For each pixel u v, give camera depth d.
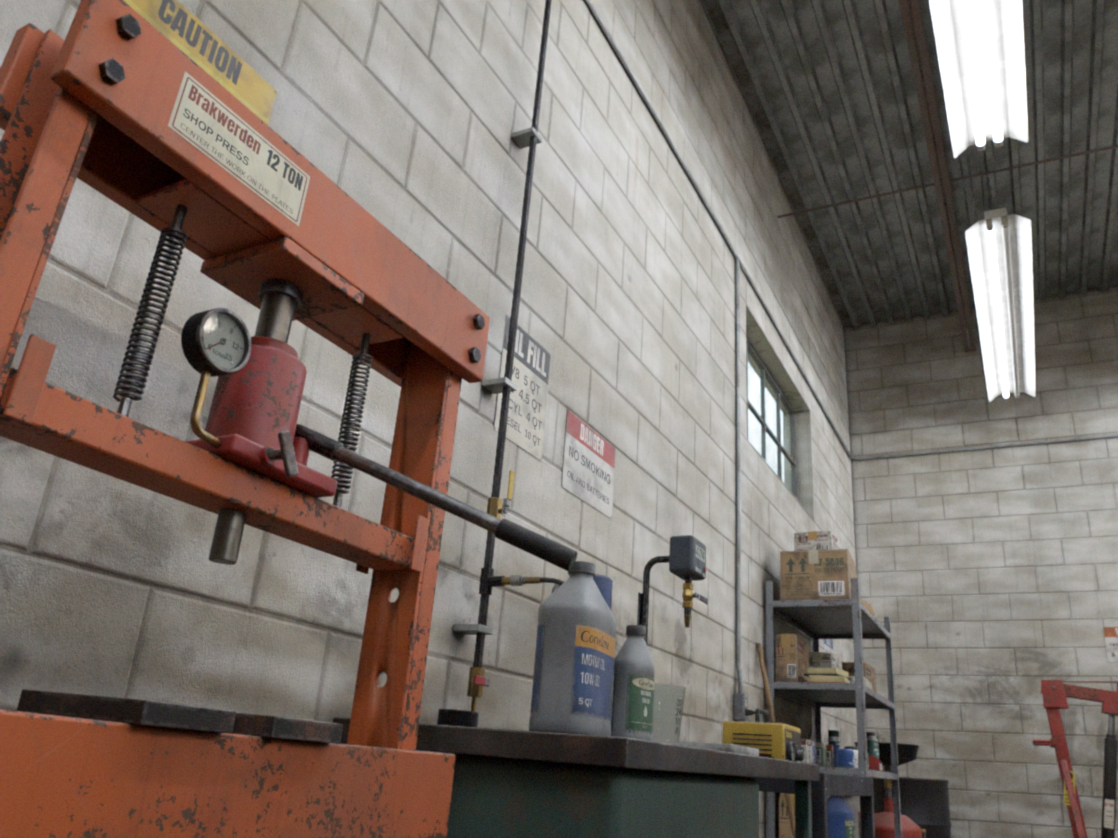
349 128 1.855
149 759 0.782
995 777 6.040
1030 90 5.028
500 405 2.284
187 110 0.919
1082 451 6.548
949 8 3.326
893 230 6.444
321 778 0.970
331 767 0.986
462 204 2.232
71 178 0.821
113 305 1.299
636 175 3.424
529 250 2.537
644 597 2.518
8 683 1.096
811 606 4.406
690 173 4.013
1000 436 6.878
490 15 2.486
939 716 6.355
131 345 0.910
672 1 4.172
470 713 1.651
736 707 3.751
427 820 1.128
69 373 1.223
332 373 1.723
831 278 7.140
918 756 6.322
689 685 3.308
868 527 7.115
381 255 1.196
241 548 1.467
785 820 3.990
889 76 5.035
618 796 1.344
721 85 4.845
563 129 2.848
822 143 5.626
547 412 2.523
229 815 0.853
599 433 2.834
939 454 7.058
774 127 5.472
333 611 1.647
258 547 1.500
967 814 6.036
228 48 1.561
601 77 3.209
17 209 0.770
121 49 0.851
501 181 2.432
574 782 1.374
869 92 5.119
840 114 5.364
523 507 2.336
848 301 7.387
